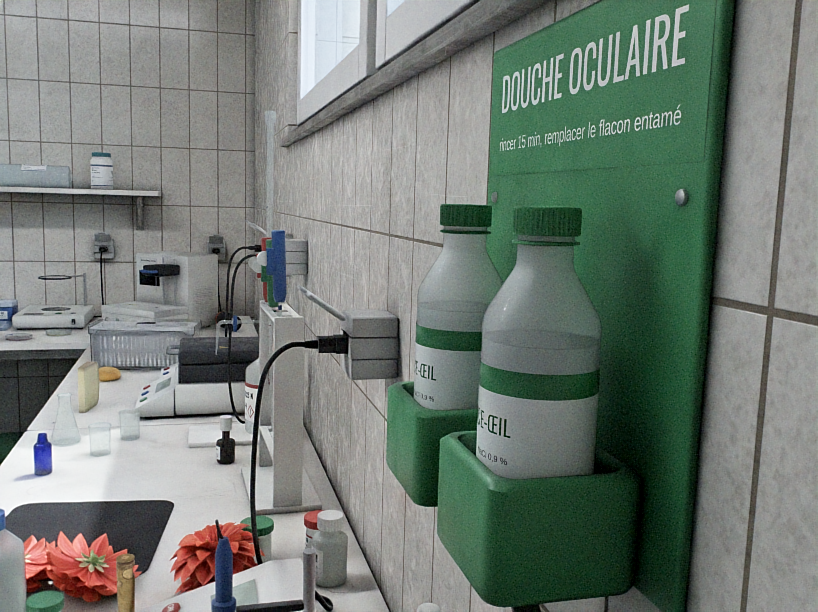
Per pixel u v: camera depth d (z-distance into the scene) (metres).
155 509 1.331
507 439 0.431
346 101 1.220
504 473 0.434
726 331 0.375
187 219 3.450
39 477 1.471
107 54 3.279
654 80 0.418
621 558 0.426
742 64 0.363
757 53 0.353
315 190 1.686
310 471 1.546
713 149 0.373
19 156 3.247
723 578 0.378
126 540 1.208
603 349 0.473
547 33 0.546
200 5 3.345
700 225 0.381
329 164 1.504
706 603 0.391
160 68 3.338
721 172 0.378
